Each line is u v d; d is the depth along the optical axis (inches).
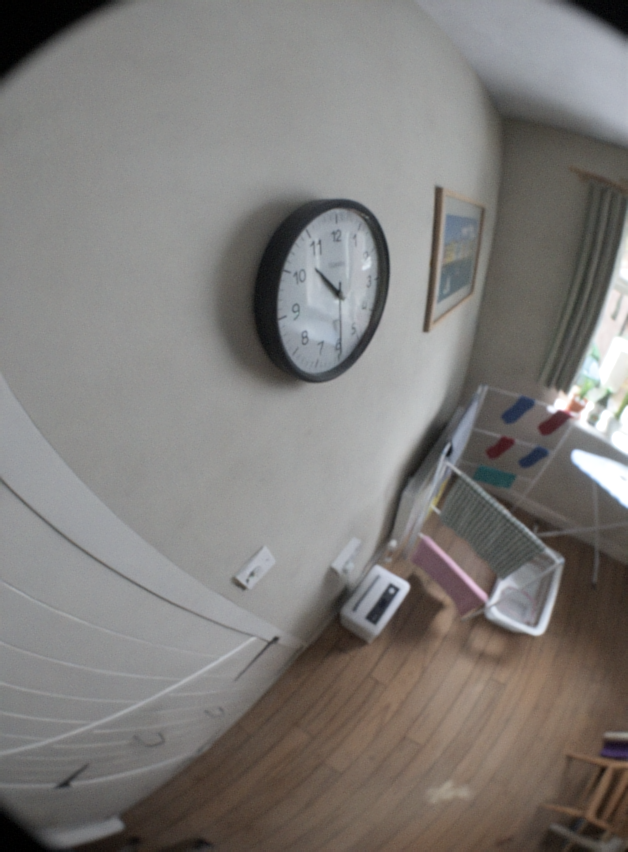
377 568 51.75
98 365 6.93
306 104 6.49
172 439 10.76
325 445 22.12
